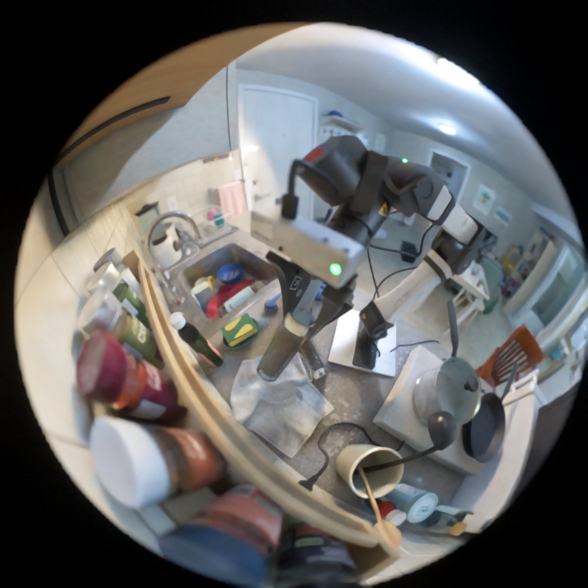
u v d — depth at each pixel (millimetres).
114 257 118
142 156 109
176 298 529
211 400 125
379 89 570
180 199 897
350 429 362
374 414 383
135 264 196
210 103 114
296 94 755
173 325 294
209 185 1005
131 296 127
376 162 114
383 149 2342
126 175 109
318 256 103
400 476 181
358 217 159
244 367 433
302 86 695
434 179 121
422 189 127
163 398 84
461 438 235
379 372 449
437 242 288
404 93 481
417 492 161
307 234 100
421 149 1985
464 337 1509
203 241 920
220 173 1000
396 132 2033
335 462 307
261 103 703
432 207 153
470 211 2091
